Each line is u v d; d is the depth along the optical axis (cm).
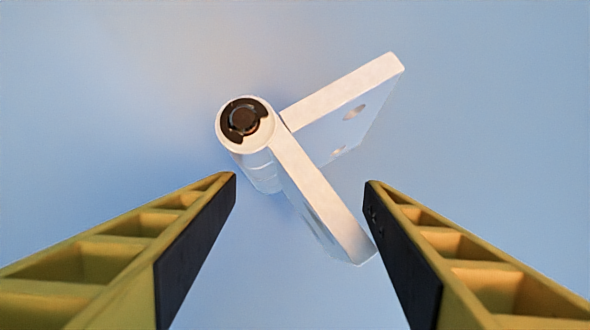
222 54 19.6
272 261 22.3
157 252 5.4
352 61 21.5
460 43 23.1
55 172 18.5
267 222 21.8
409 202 8.9
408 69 22.5
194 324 21.7
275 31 20.1
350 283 23.9
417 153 23.6
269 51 20.2
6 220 18.3
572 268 28.8
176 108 19.4
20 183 18.2
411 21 22.0
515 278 5.5
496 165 25.4
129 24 18.2
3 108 17.5
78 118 18.3
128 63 18.5
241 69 20.0
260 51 20.1
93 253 5.7
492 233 26.2
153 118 19.2
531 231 27.1
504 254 6.0
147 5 18.3
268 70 20.3
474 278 5.5
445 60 23.0
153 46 18.7
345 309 24.1
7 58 17.2
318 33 20.7
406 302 6.4
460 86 23.6
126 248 5.7
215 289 21.6
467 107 24.0
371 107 11.8
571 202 27.7
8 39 17.1
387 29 21.7
